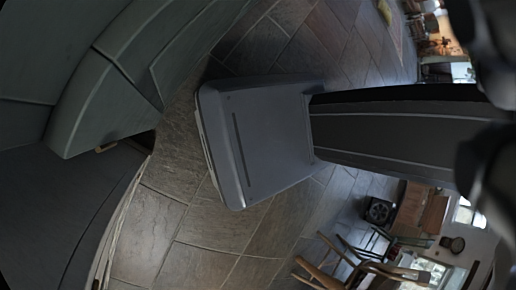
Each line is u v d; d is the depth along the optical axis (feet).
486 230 3.222
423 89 0.922
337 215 4.361
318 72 3.347
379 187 6.037
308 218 3.658
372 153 1.418
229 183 1.753
